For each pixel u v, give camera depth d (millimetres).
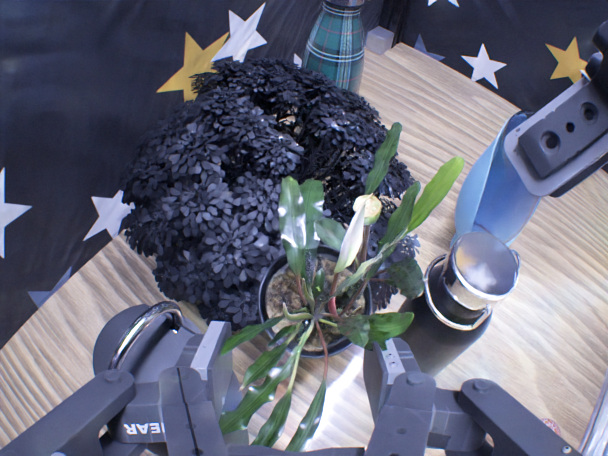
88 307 435
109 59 341
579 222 575
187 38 408
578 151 104
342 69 446
